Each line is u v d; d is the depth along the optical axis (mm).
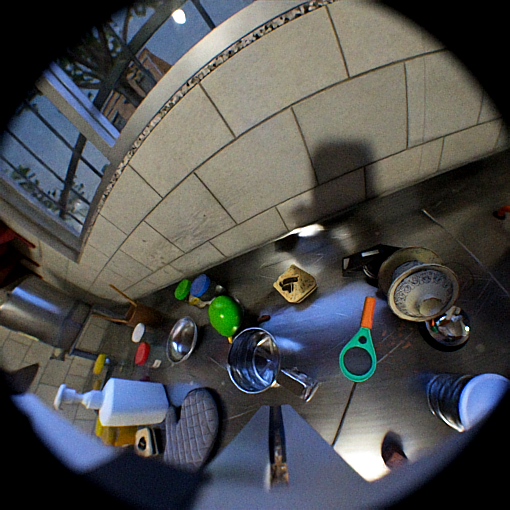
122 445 216
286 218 324
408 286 149
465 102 100
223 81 141
